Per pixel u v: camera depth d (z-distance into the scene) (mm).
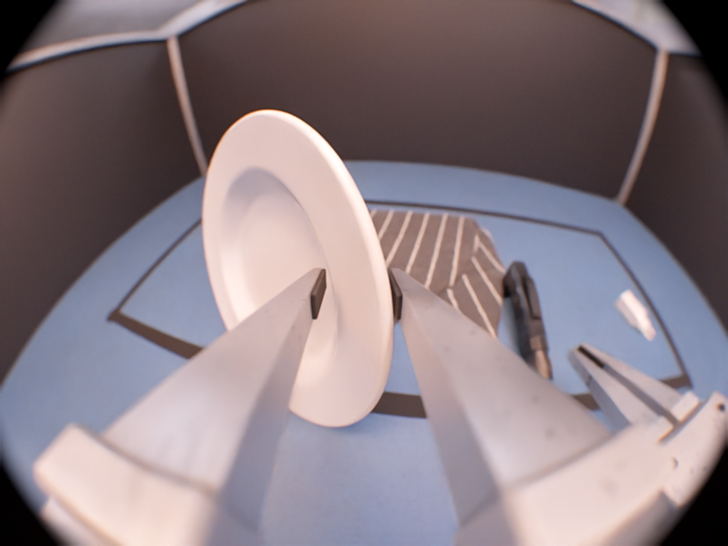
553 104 444
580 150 498
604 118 397
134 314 290
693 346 144
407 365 231
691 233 239
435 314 64
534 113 484
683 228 267
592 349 135
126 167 483
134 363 225
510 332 246
